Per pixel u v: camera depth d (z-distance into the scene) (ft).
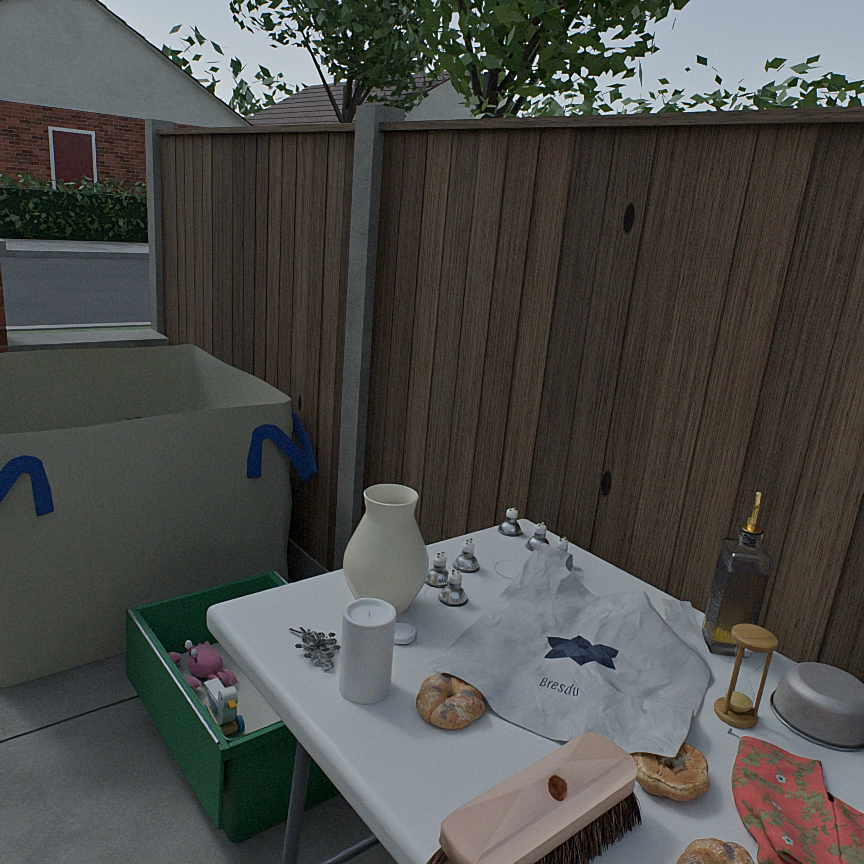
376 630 3.008
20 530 6.235
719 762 2.958
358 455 7.167
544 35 19.129
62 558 6.463
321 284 7.435
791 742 3.110
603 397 4.823
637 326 4.557
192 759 5.187
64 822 5.286
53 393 8.968
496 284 5.483
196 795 5.616
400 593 3.638
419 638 3.606
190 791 5.648
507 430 5.583
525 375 5.359
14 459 6.001
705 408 4.262
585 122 4.609
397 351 6.566
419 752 2.869
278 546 7.940
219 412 7.079
